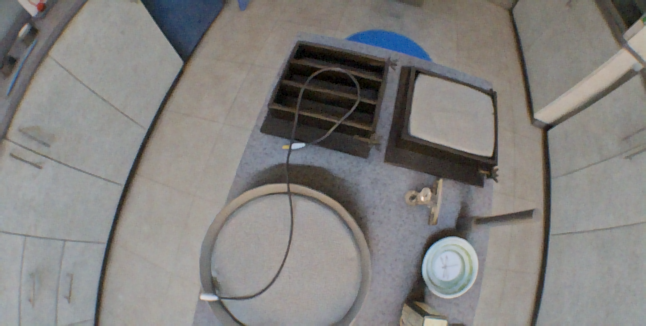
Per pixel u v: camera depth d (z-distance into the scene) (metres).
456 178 0.391
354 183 0.389
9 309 0.307
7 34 0.396
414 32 1.623
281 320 0.272
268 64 1.466
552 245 1.056
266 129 0.401
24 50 0.425
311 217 0.317
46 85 0.506
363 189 0.386
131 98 0.998
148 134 1.266
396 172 0.398
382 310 0.330
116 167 0.996
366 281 0.281
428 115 0.377
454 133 0.370
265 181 0.382
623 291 0.520
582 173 0.962
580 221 0.905
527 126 1.436
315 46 0.415
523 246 1.184
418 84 0.396
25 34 0.396
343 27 1.597
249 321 0.269
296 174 0.388
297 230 0.310
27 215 0.482
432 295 0.339
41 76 0.471
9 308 0.308
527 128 1.431
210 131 1.308
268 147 0.400
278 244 0.302
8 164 0.387
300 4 1.663
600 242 0.741
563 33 1.065
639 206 0.567
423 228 0.371
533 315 1.047
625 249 0.587
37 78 0.456
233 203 0.301
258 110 1.361
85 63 0.666
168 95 1.356
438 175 0.392
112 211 1.001
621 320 0.466
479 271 0.352
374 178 0.393
